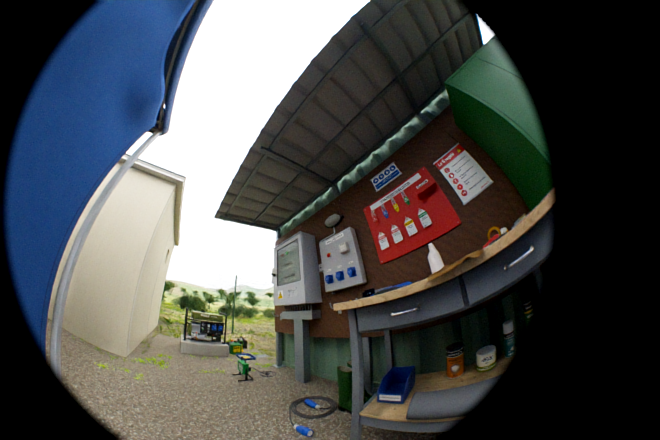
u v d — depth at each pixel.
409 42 0.507
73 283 0.627
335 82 0.967
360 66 0.822
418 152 0.983
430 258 0.579
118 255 1.191
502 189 0.313
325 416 0.429
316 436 0.256
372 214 1.284
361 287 1.138
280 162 1.689
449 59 0.464
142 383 0.438
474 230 0.487
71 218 0.271
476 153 0.499
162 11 0.183
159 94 0.597
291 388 0.890
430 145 0.878
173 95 0.755
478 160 0.487
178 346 1.679
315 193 2.177
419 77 0.768
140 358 0.802
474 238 0.476
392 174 1.197
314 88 0.979
